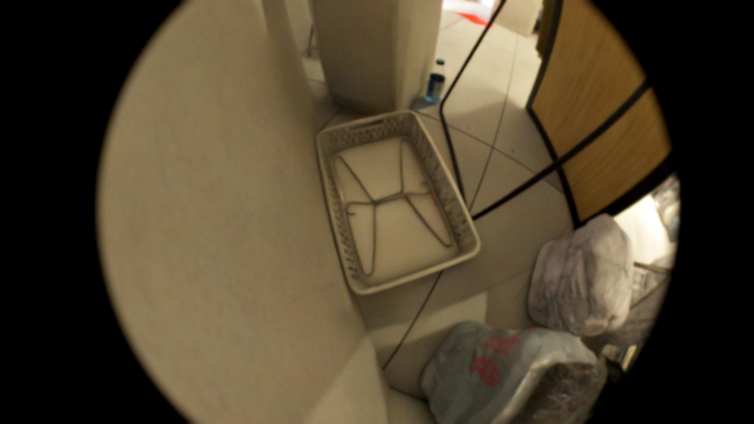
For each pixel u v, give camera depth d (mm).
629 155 254
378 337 485
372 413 201
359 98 687
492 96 835
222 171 108
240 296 93
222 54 99
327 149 651
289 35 422
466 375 273
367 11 354
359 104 714
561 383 107
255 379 67
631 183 264
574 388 91
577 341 167
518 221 602
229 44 107
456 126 744
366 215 606
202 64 74
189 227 67
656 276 163
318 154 562
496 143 719
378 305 519
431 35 552
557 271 401
